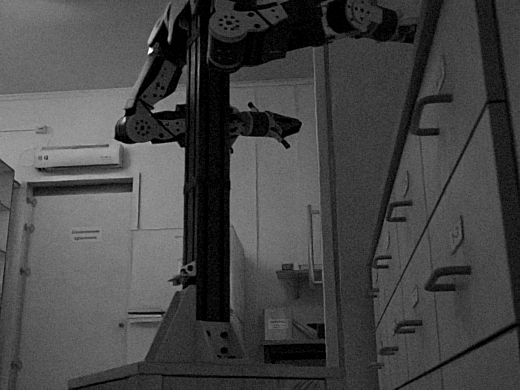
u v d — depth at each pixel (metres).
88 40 4.436
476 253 0.702
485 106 0.644
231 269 3.930
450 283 0.827
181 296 1.144
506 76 0.635
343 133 2.420
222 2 1.075
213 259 1.139
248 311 4.493
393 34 1.183
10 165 4.968
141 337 3.849
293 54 4.644
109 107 5.041
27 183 4.890
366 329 2.207
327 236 2.312
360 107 2.445
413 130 0.874
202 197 1.162
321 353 4.318
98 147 4.832
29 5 4.061
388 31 1.173
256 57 1.102
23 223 4.796
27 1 4.023
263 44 1.068
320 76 2.496
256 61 1.110
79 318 4.643
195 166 1.198
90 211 4.872
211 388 0.915
